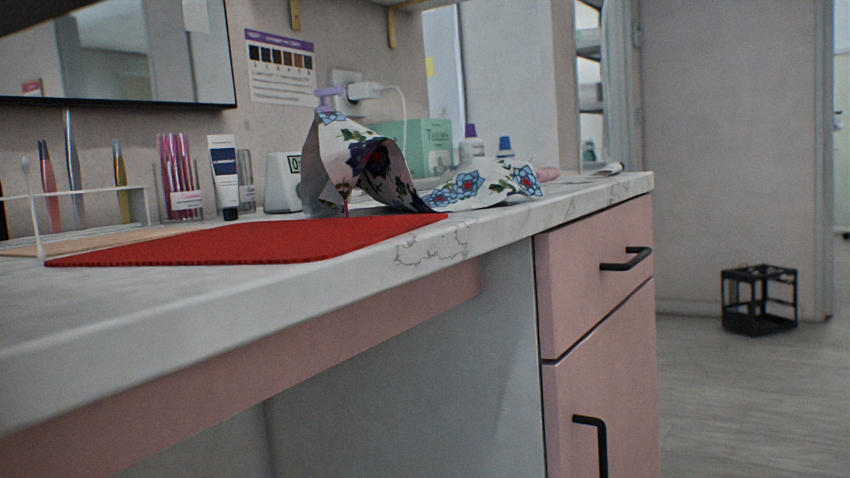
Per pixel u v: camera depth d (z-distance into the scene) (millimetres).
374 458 814
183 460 799
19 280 366
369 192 700
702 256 3305
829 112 2997
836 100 5352
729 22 3070
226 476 857
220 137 689
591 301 760
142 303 267
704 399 2274
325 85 1060
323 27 1055
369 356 791
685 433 2025
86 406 316
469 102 2448
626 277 898
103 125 731
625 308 894
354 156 554
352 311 497
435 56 2478
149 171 781
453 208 592
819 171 2963
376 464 813
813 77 2923
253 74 924
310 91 1028
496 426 707
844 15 5331
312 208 667
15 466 288
